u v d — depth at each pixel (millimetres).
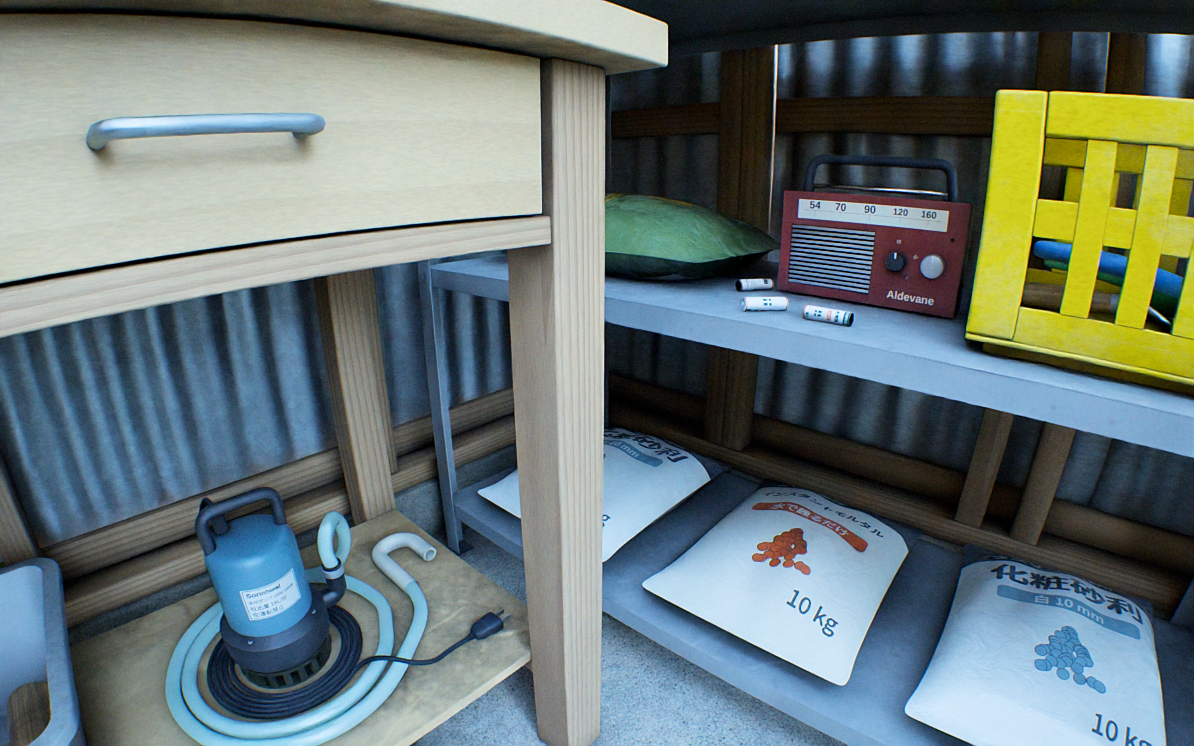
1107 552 716
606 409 1312
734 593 698
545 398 478
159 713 480
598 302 478
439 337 955
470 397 1230
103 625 653
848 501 972
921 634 668
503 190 379
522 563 1033
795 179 973
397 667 565
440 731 672
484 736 668
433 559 781
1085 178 339
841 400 1024
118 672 520
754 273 811
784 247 654
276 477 897
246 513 865
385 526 856
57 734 294
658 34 399
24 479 613
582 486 518
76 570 661
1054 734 437
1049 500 729
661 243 676
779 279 669
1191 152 471
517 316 476
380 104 297
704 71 1026
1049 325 383
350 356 795
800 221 632
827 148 923
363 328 801
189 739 457
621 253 711
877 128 826
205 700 507
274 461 913
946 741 507
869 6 670
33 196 183
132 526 721
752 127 925
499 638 637
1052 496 725
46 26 169
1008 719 468
